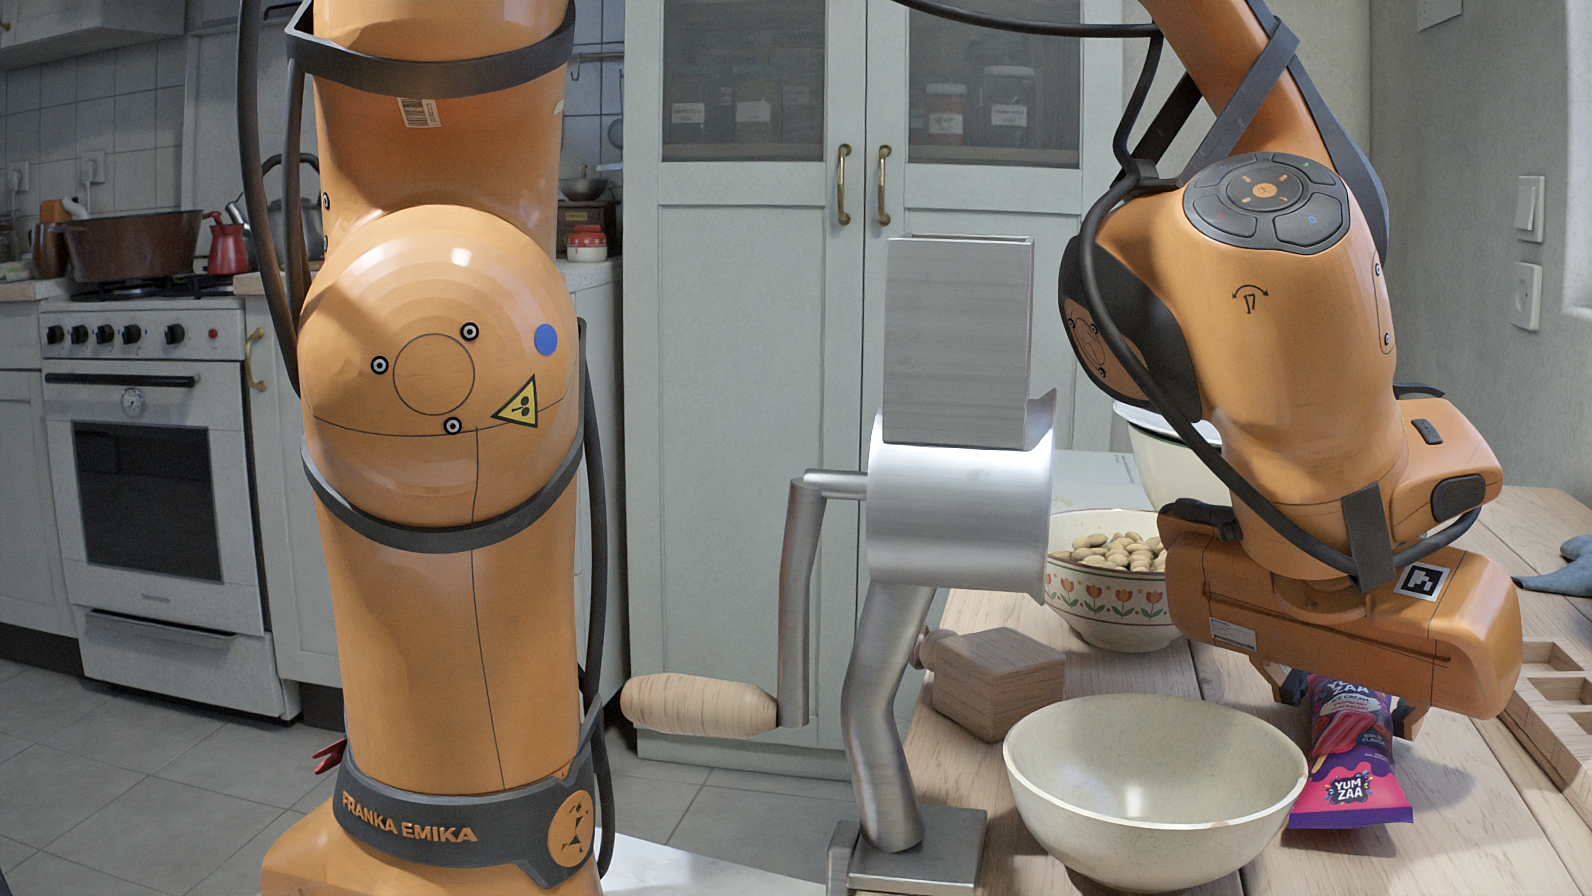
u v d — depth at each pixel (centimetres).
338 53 44.8
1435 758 58.9
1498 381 145.0
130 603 224.1
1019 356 44.1
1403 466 50.2
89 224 209.1
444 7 43.9
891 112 188.9
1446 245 168.3
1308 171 46.1
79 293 223.0
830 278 196.6
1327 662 58.8
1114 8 178.0
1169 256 49.5
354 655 50.4
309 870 55.1
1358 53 211.2
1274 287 44.6
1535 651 68.7
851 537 205.0
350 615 49.7
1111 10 178.1
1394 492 49.9
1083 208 185.9
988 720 63.2
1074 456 128.4
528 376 41.5
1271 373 46.7
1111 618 72.7
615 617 221.0
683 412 207.2
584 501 203.3
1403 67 187.9
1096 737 54.9
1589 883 44.8
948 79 186.7
